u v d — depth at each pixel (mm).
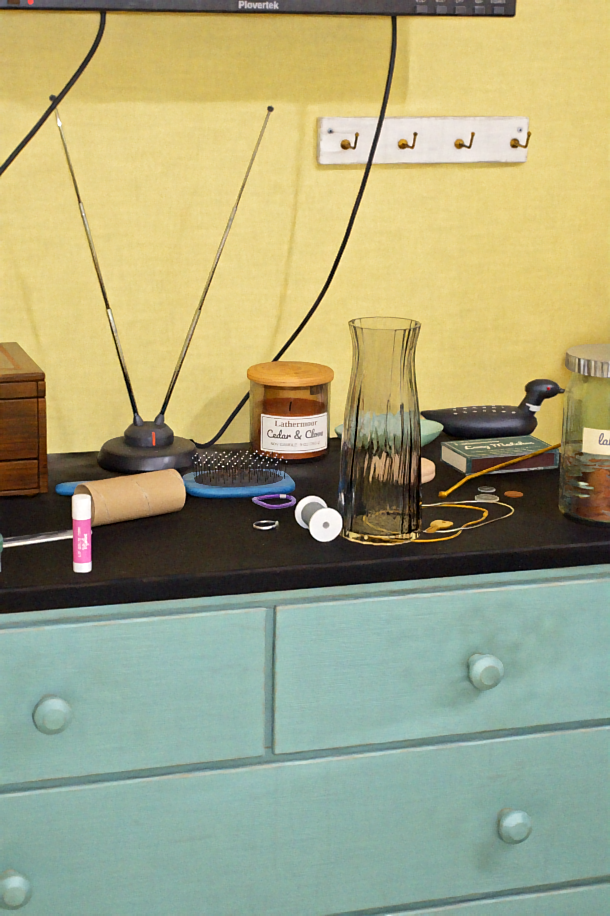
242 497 1763
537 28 1983
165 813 1584
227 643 1560
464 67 1969
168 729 1564
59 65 1838
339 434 1942
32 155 1853
